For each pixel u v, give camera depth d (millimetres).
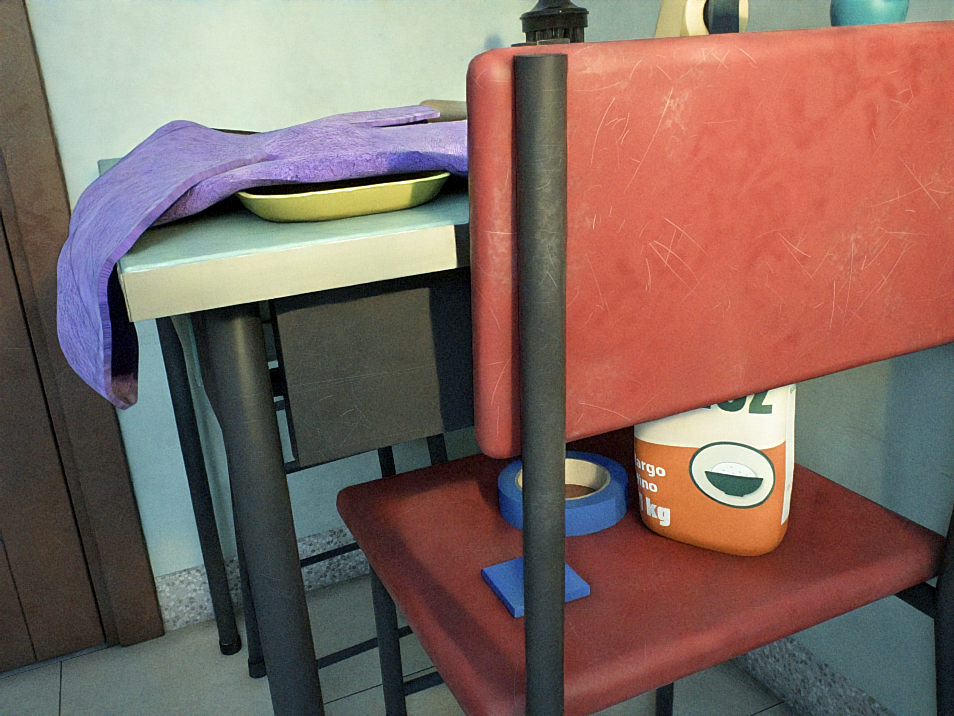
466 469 831
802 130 430
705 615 583
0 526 1250
